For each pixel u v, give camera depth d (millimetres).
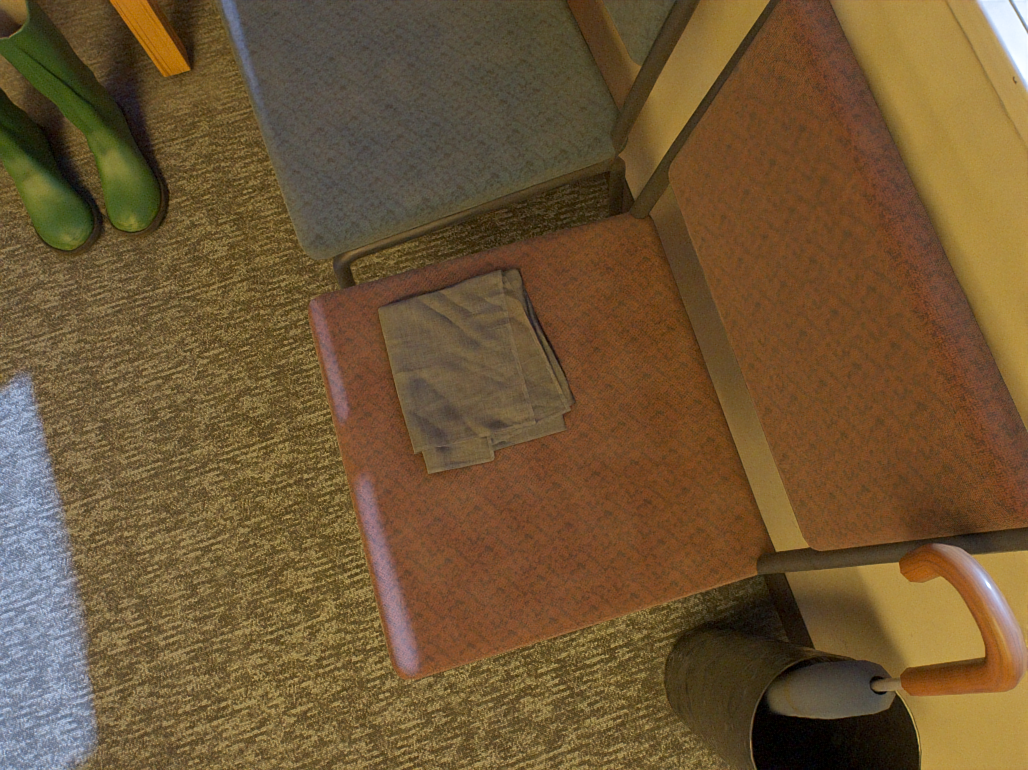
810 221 585
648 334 862
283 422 1338
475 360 845
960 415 490
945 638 781
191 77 1503
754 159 635
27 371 1359
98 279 1401
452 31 956
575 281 877
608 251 886
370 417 838
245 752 1210
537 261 882
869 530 604
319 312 868
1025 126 463
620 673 1240
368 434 833
